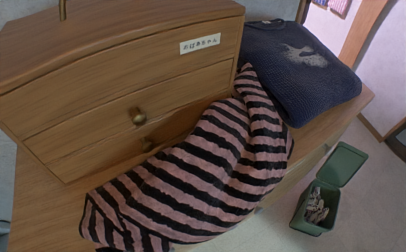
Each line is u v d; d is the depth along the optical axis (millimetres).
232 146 248
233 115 276
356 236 839
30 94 142
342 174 830
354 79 363
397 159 1170
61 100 167
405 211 914
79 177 254
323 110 323
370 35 1112
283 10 601
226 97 317
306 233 854
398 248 786
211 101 300
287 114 330
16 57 144
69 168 231
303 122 306
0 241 645
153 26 173
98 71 173
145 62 196
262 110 290
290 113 313
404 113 1047
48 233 201
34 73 134
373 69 1184
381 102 1195
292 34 445
